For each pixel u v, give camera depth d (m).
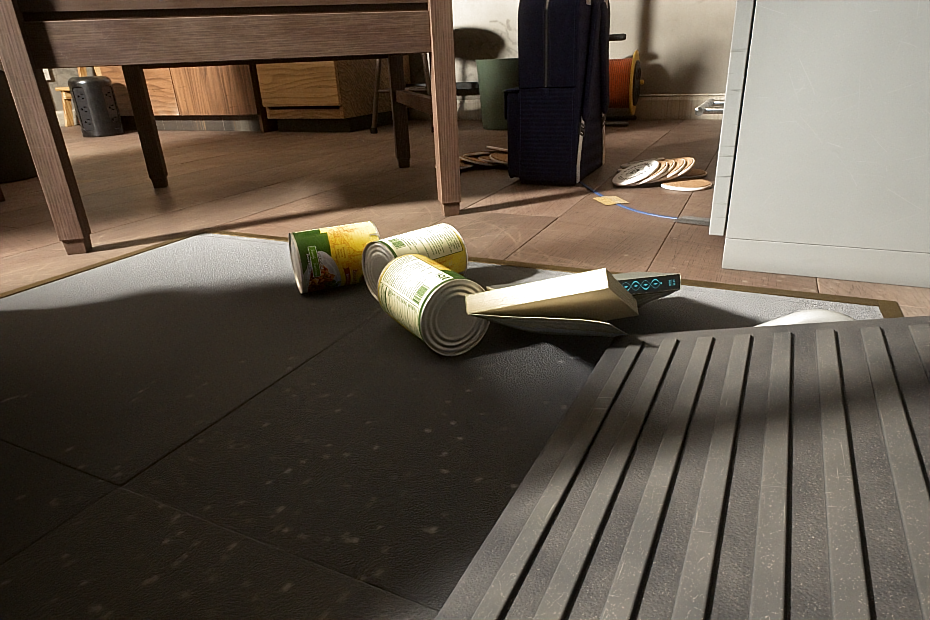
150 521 0.367
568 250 0.847
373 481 0.395
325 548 0.342
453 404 0.479
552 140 1.236
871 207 0.655
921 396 0.289
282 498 0.383
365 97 2.570
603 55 1.305
